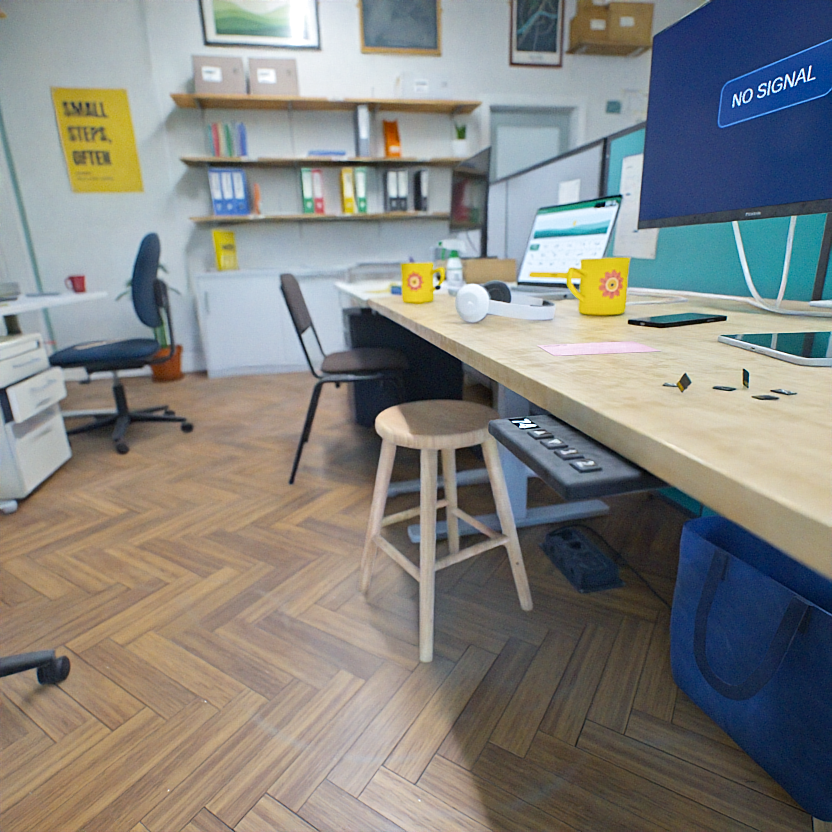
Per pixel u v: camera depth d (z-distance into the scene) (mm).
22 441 2010
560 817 826
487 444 1195
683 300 1145
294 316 1951
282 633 1257
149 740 987
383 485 1287
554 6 4256
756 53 812
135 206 4020
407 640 1220
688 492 308
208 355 4088
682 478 312
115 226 4028
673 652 1060
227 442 2617
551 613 1293
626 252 1658
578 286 1391
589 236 1384
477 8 4149
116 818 849
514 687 1077
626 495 1898
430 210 4502
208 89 3654
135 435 2780
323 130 4153
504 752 937
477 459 2283
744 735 918
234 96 3692
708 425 353
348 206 4061
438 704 1042
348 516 1819
